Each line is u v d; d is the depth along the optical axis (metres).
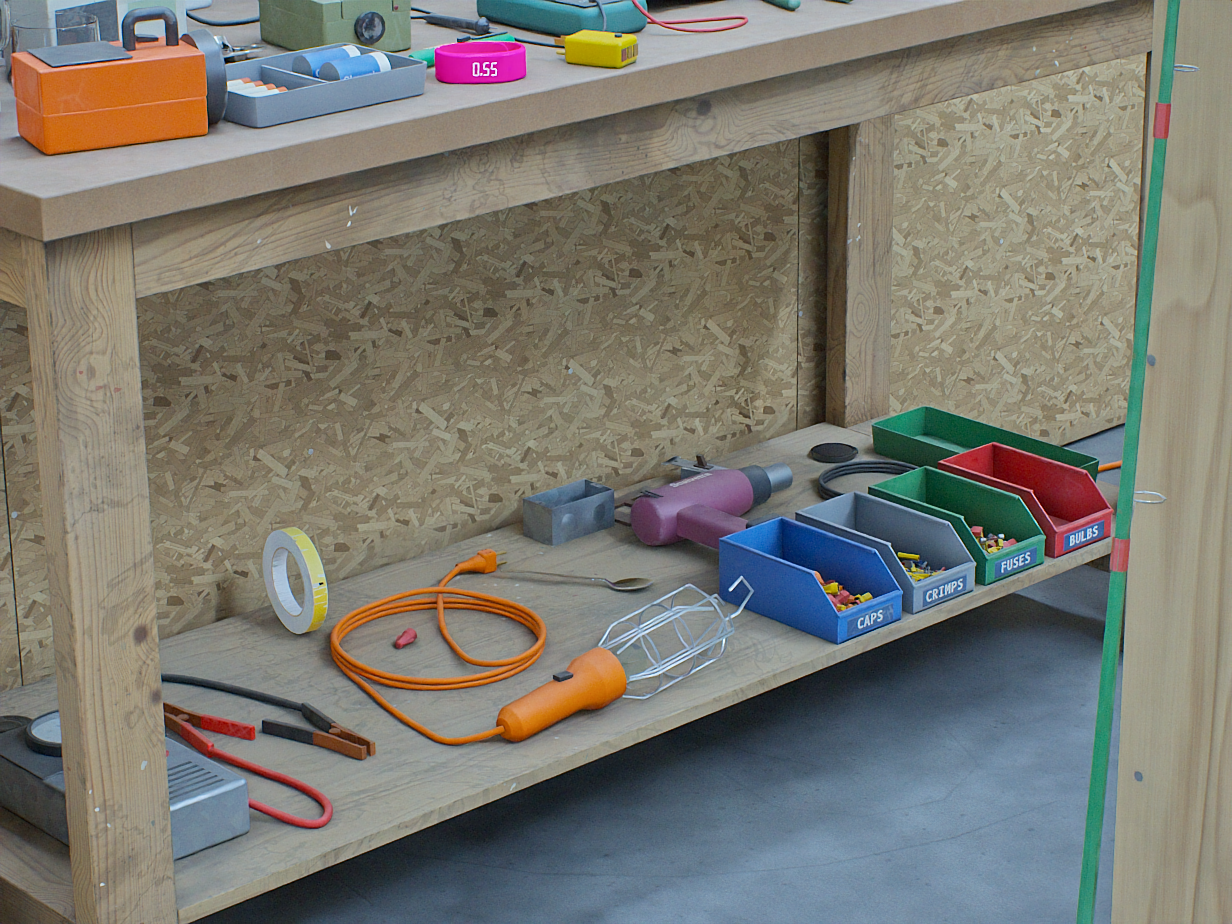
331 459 3.650
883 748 3.639
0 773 3.095
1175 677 2.009
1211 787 2.008
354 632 3.527
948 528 3.623
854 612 3.477
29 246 2.640
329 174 2.747
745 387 4.105
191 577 3.551
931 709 3.741
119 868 2.843
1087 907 1.907
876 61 3.274
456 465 3.787
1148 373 1.964
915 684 3.812
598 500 3.805
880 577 3.546
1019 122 4.355
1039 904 3.272
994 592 3.634
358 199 2.844
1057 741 3.651
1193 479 1.958
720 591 3.602
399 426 3.709
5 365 3.309
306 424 3.611
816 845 3.407
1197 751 2.010
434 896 3.307
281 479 3.606
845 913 3.259
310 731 3.239
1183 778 2.024
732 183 3.994
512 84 2.913
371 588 3.651
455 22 3.144
